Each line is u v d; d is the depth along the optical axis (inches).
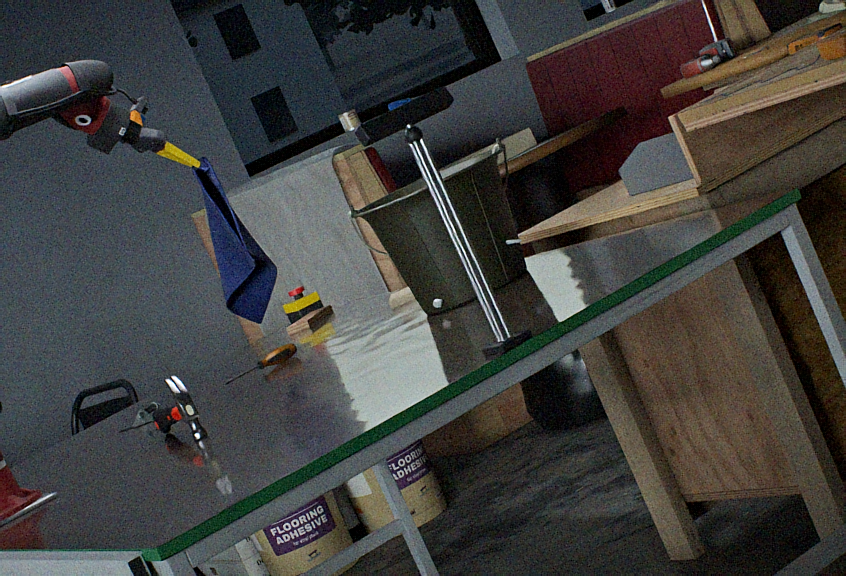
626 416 166.58
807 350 151.19
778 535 163.26
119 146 285.01
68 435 275.15
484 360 117.32
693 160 145.56
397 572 209.09
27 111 147.87
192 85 292.31
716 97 138.87
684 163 151.07
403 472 224.99
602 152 312.18
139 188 285.77
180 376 285.15
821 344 152.01
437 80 320.91
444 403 114.64
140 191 285.79
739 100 133.54
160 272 285.72
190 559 105.56
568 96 314.99
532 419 257.07
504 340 118.15
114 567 107.31
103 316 280.28
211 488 115.43
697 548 167.55
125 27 287.93
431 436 259.75
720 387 157.29
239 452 124.39
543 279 140.98
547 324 120.09
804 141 152.53
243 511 107.05
